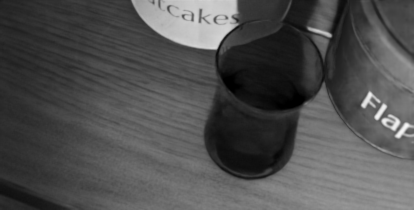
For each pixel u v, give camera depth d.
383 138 0.350
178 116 0.368
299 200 0.344
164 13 0.375
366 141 0.363
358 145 0.365
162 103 0.372
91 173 0.346
